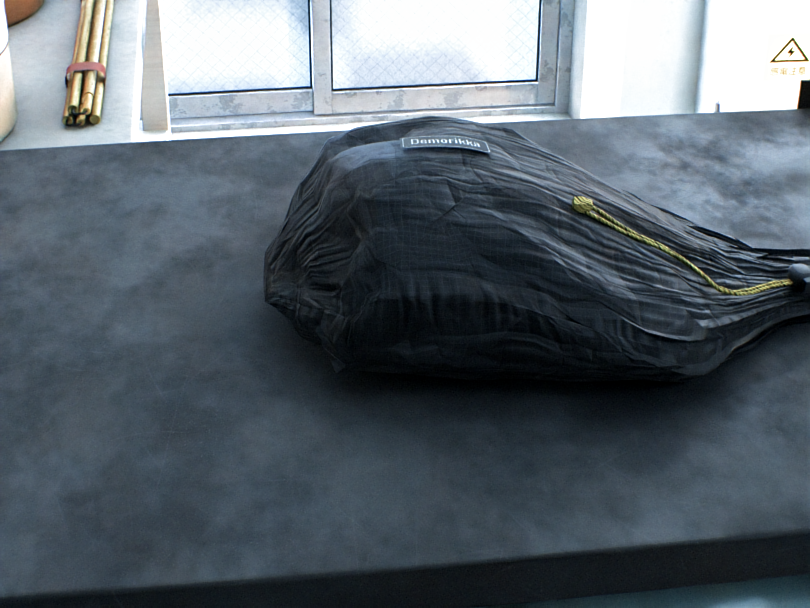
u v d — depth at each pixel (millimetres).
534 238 718
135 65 1310
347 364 706
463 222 715
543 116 2882
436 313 689
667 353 707
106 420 709
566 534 638
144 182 929
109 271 832
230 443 694
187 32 2758
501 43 2828
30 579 610
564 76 2862
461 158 753
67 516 646
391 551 628
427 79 2847
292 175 937
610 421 710
